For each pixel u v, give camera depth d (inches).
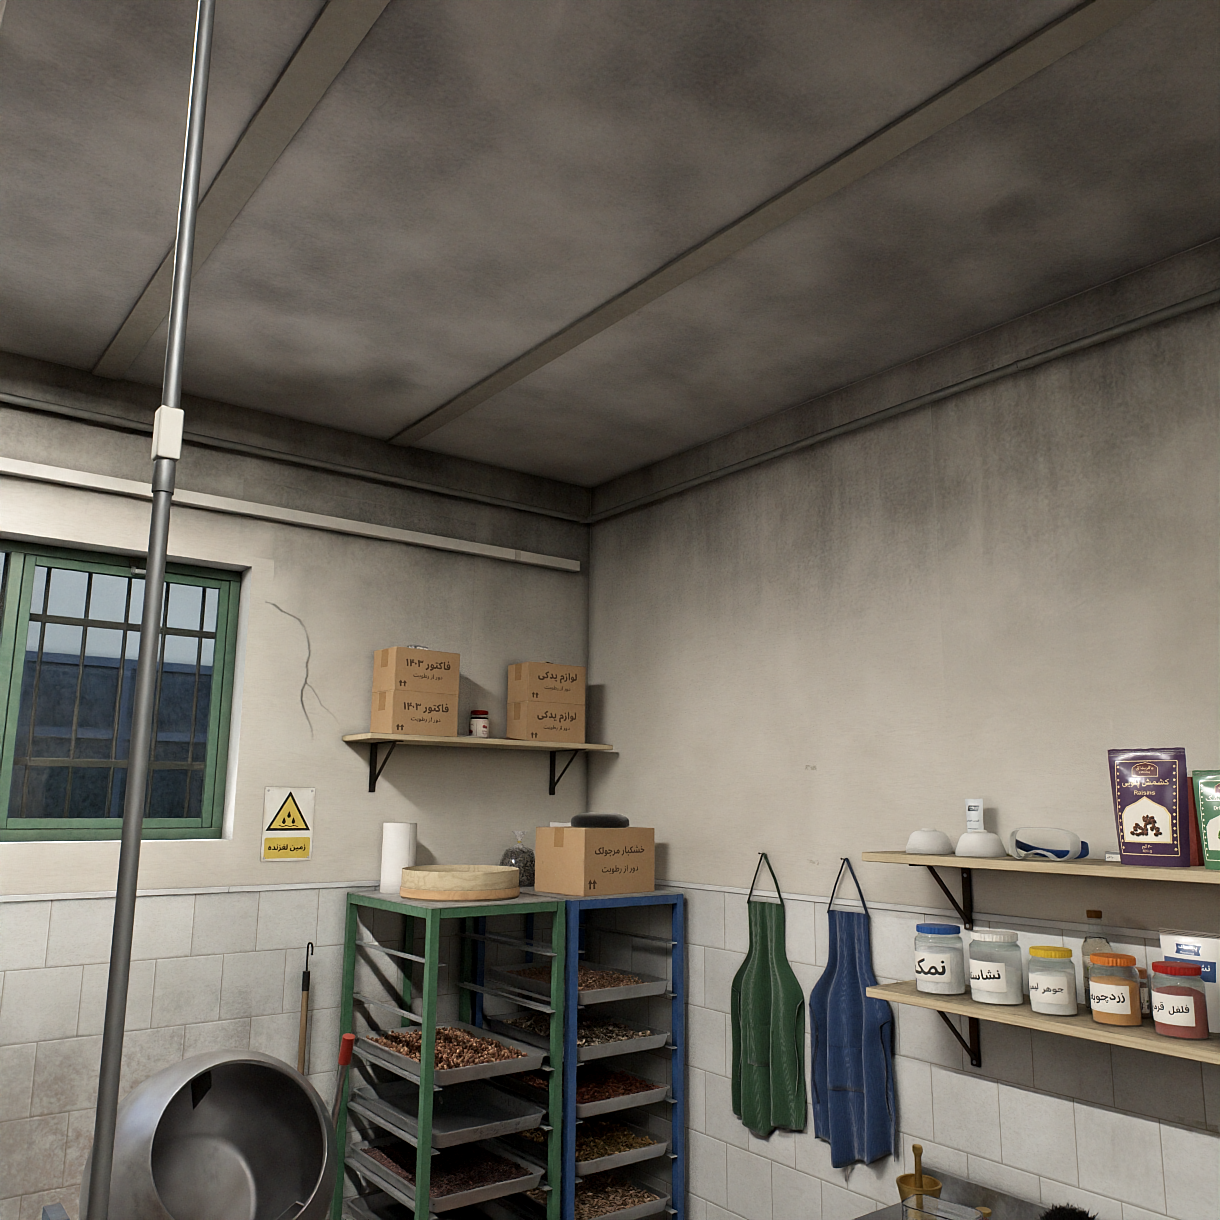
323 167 85.39
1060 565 103.27
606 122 79.37
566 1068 126.18
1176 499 94.87
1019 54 71.09
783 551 134.46
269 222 93.63
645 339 116.55
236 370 126.14
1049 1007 90.70
